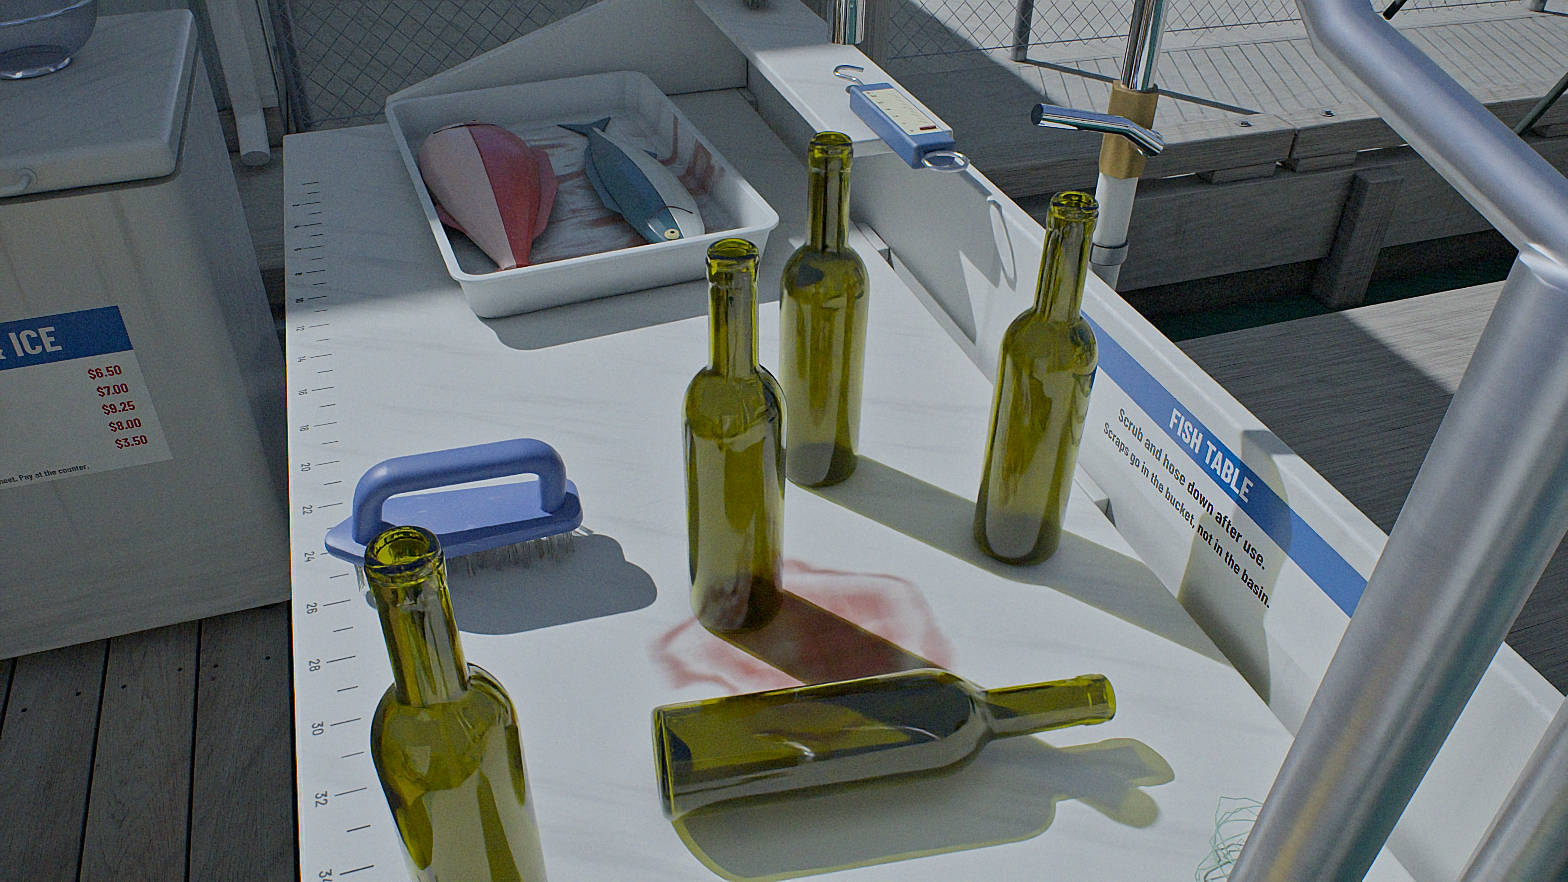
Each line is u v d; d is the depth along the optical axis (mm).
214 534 1822
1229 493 719
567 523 767
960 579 781
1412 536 203
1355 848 238
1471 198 190
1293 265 3743
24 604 1781
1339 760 229
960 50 4332
